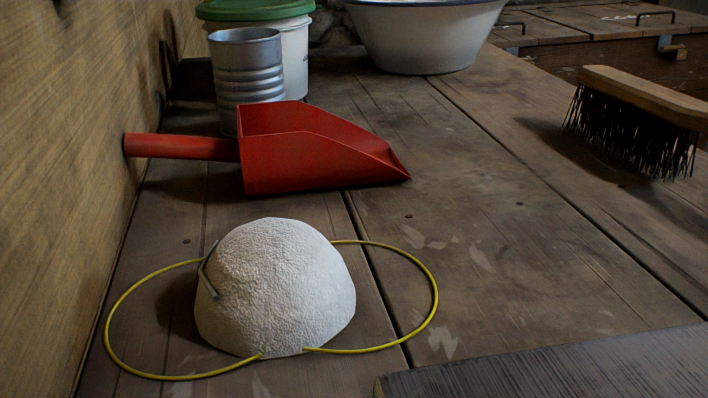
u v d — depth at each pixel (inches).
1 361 10.15
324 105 32.02
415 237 19.00
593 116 25.85
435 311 15.52
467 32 34.64
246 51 25.79
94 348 14.69
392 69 36.91
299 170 21.06
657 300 15.59
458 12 33.11
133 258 18.48
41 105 13.53
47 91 14.04
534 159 24.33
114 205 19.11
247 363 14.00
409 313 15.48
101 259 16.92
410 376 7.87
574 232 18.91
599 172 22.95
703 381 7.59
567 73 70.55
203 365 13.99
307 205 21.33
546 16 79.89
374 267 17.55
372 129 28.31
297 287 14.20
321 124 24.51
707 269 16.78
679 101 21.16
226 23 30.12
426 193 21.85
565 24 74.42
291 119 24.18
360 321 15.26
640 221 19.39
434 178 23.01
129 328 15.35
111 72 20.86
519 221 19.69
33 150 12.73
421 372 7.93
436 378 7.82
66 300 13.68
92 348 14.71
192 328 15.26
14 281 11.03
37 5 14.04
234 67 26.10
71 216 14.72
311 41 85.95
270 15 29.53
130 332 15.20
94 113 17.99
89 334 15.29
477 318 15.19
